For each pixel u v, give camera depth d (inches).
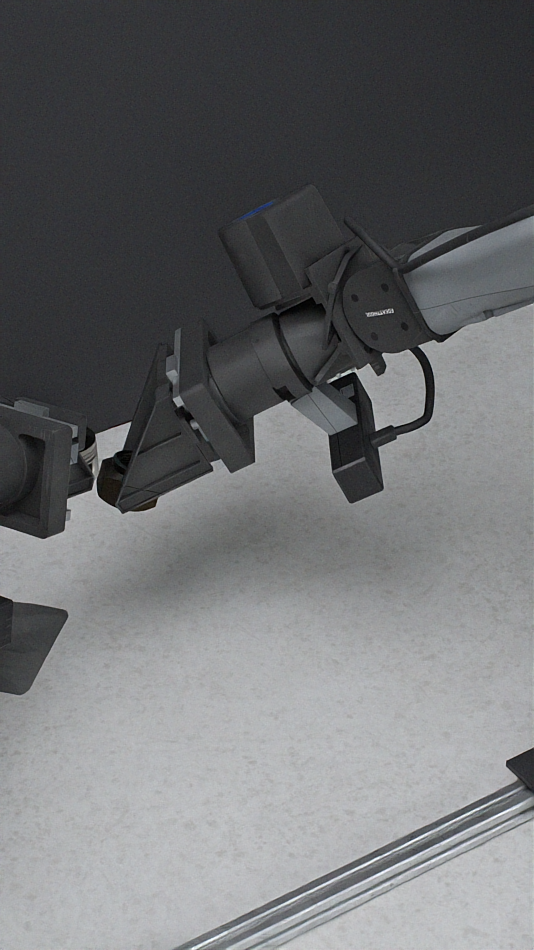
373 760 54.92
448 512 64.43
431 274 48.36
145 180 64.63
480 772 54.45
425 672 57.93
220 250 67.76
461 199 72.81
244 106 65.38
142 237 65.68
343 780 54.29
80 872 51.64
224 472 66.53
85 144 62.69
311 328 52.35
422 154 70.69
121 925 50.12
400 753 55.13
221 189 66.51
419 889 50.95
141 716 56.58
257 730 56.01
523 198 74.54
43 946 49.59
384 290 50.00
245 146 66.19
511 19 69.92
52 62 60.60
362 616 60.11
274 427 68.72
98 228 64.53
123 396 68.52
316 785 54.14
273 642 59.18
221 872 51.55
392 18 66.99
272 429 68.62
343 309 51.38
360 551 62.79
